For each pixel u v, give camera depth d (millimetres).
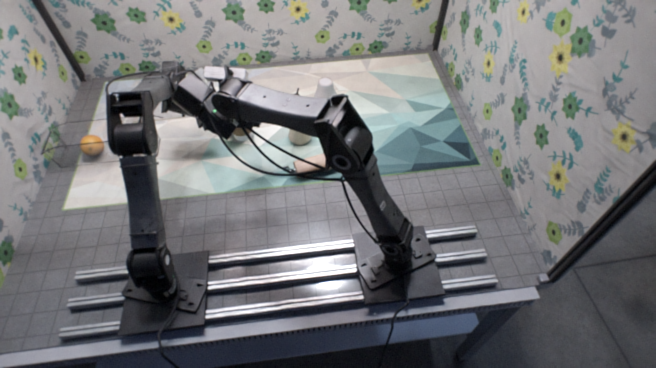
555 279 960
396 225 850
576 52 820
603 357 1568
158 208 859
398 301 954
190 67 1511
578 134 839
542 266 1003
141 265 840
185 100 816
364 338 1400
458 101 1382
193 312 919
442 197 1137
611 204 770
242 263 1022
